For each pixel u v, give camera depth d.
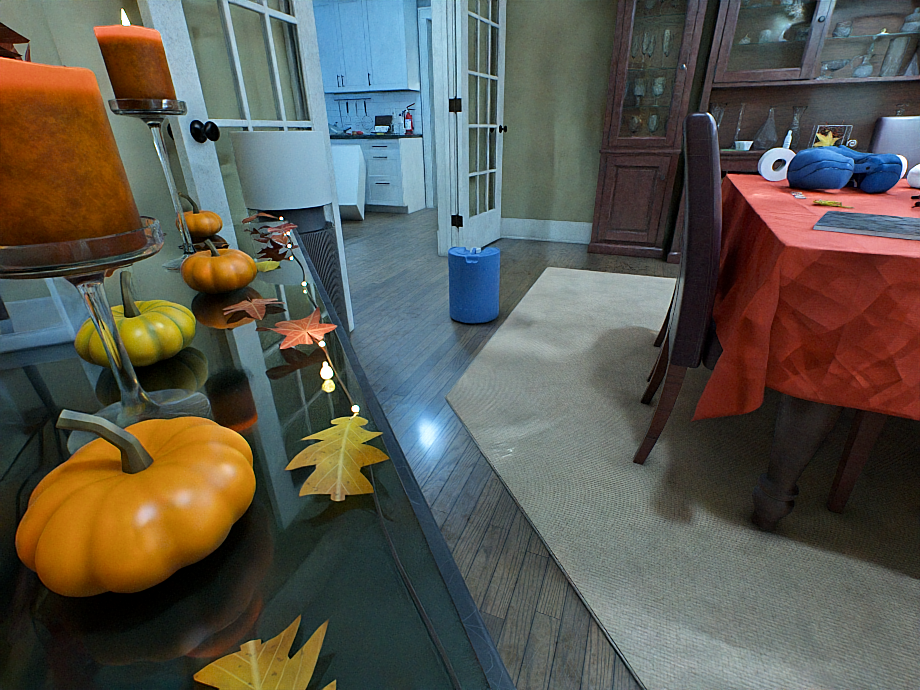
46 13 1.064
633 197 3.499
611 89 3.262
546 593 1.016
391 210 5.759
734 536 1.145
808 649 0.896
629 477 1.343
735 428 1.555
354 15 5.106
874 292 0.761
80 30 1.130
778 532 1.155
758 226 1.046
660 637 0.920
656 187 3.407
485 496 1.287
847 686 0.836
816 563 1.072
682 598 0.996
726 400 0.906
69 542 0.187
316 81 1.825
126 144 1.268
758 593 1.005
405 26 4.971
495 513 1.229
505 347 2.153
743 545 1.120
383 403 1.732
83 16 1.131
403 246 4.078
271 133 1.112
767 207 1.165
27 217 0.234
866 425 1.099
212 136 1.300
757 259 0.975
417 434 1.553
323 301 0.597
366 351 2.142
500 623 0.955
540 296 2.804
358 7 5.047
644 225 3.552
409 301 2.763
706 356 1.191
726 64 2.965
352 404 0.352
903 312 0.756
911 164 1.784
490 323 2.436
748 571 1.055
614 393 1.769
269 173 1.150
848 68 2.984
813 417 0.976
